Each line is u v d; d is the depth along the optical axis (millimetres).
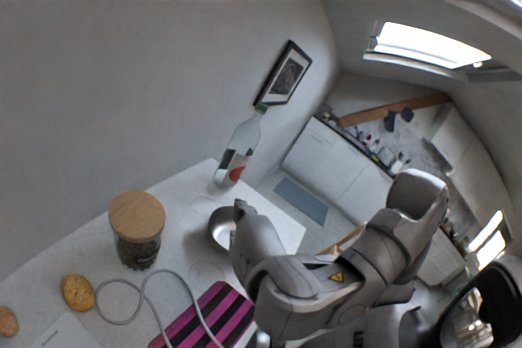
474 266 2102
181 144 525
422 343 126
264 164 1822
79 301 194
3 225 111
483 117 1132
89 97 204
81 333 159
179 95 390
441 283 2629
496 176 1377
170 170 558
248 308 378
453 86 1255
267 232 204
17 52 55
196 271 400
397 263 129
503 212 1541
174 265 386
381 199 2325
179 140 505
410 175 171
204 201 571
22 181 142
